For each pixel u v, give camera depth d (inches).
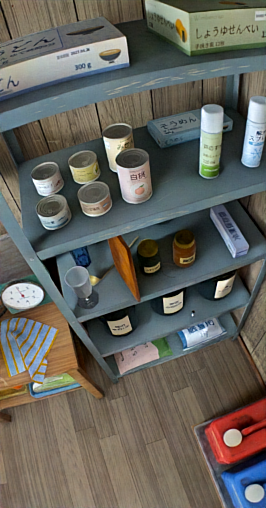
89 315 41.70
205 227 48.15
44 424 65.51
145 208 31.23
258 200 45.95
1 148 37.50
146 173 29.43
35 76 19.13
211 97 41.05
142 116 40.55
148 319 57.06
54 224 30.38
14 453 61.58
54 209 30.19
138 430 63.22
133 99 38.19
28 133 37.27
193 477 55.82
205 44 20.19
